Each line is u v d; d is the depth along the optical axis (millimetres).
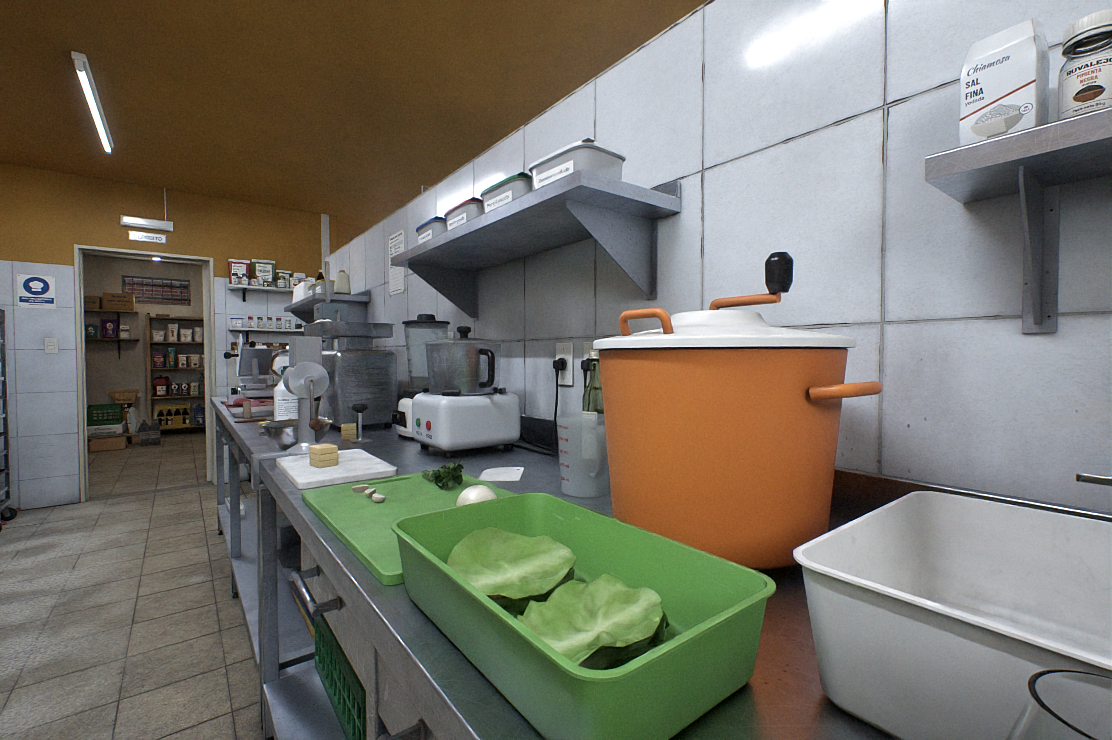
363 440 1505
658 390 584
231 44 2272
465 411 1273
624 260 1065
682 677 330
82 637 2045
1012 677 278
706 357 552
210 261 4418
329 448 1104
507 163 1606
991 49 578
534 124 1482
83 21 2113
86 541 3113
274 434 1347
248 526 2795
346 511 788
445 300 1997
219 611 2252
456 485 945
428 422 1284
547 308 1447
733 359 544
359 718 1261
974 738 297
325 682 1414
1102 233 577
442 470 901
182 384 7311
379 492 897
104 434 6347
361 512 783
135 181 4044
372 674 606
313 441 1326
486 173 1716
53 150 3433
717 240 988
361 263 2897
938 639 305
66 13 2064
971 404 675
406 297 2337
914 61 720
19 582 2546
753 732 344
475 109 2876
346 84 2608
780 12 878
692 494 575
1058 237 602
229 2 2002
